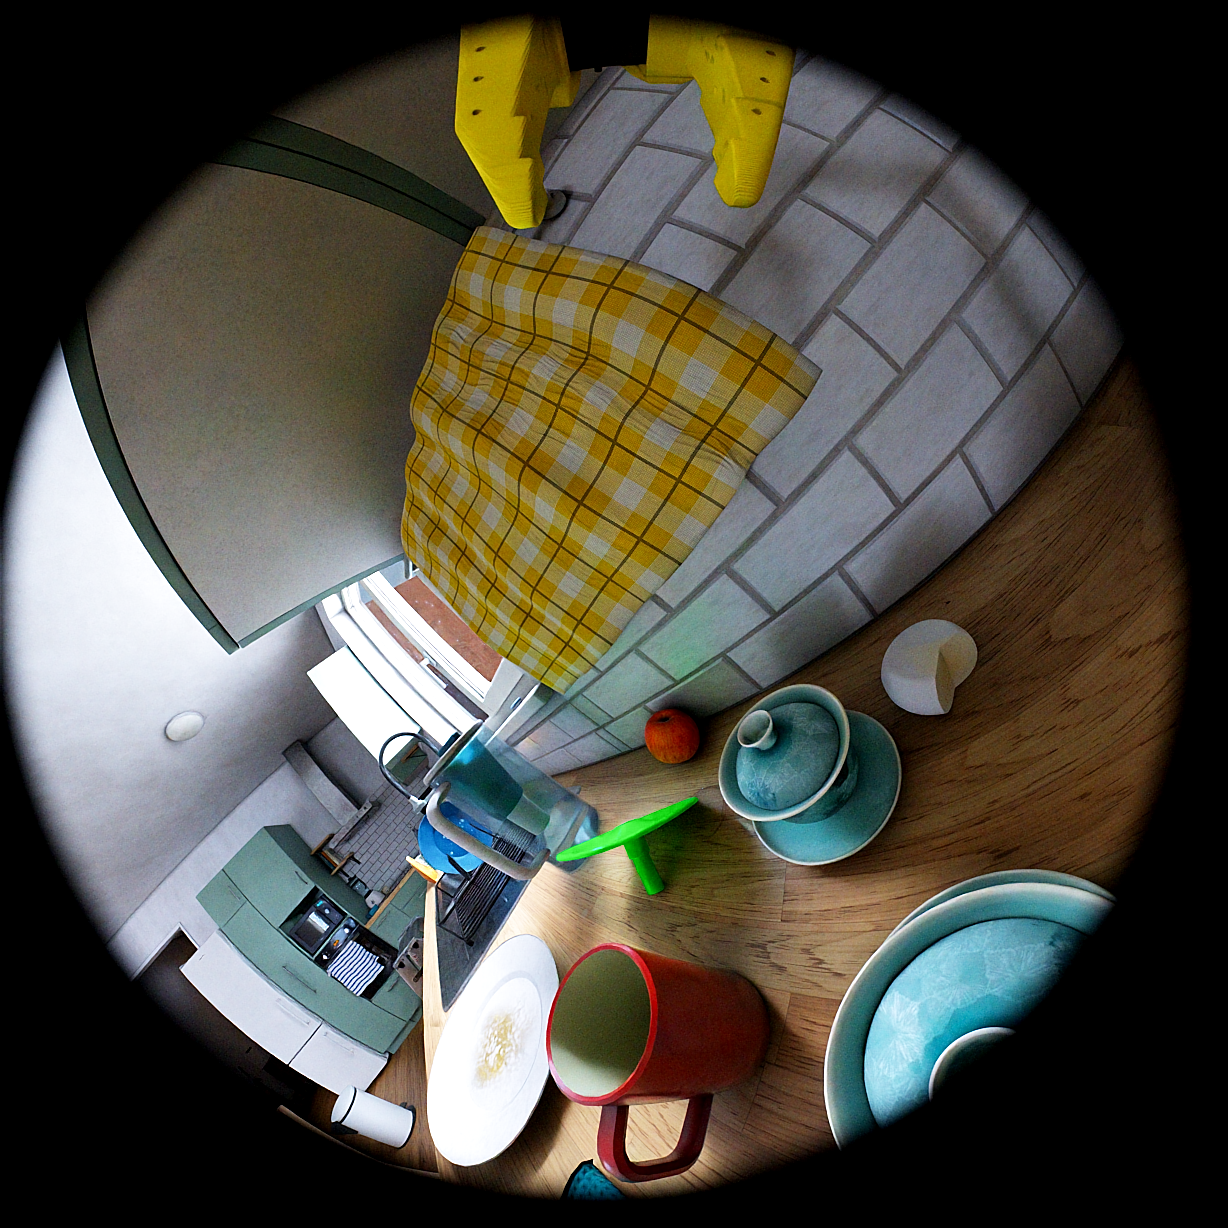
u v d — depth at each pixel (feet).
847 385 0.389
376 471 0.865
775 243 0.263
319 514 0.741
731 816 0.626
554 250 0.318
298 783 5.516
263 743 4.409
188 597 0.360
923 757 0.291
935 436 0.325
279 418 0.406
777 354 0.316
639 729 1.338
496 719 3.217
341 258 0.223
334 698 3.565
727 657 0.920
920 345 0.239
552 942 0.615
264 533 0.560
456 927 1.111
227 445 0.309
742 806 0.412
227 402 0.248
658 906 0.527
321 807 5.565
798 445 0.519
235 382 0.237
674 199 0.265
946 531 0.402
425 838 1.596
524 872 0.743
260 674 3.765
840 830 0.334
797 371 0.321
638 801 1.055
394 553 1.291
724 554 0.747
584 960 0.271
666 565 0.600
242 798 3.821
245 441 0.352
